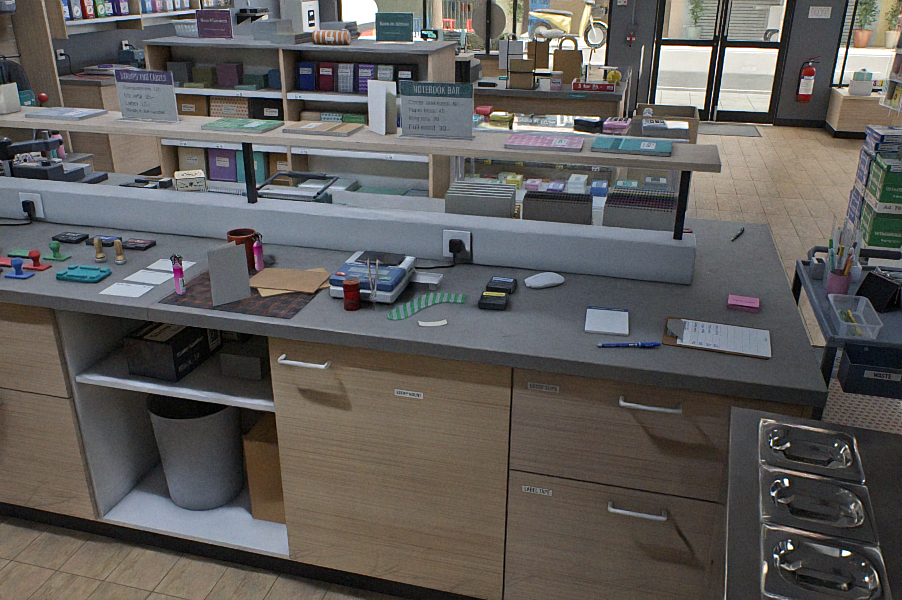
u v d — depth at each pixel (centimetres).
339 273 205.9
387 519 211.8
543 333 189.1
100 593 231.0
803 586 113.5
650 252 217.4
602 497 191.0
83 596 229.9
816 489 134.0
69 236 250.4
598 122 403.5
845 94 828.8
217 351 240.6
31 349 221.9
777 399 167.4
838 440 146.3
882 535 123.2
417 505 207.1
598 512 193.0
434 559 212.9
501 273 225.8
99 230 260.7
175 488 245.8
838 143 823.3
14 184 270.6
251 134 230.3
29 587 233.1
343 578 233.1
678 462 181.8
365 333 188.7
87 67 626.5
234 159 462.3
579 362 176.2
